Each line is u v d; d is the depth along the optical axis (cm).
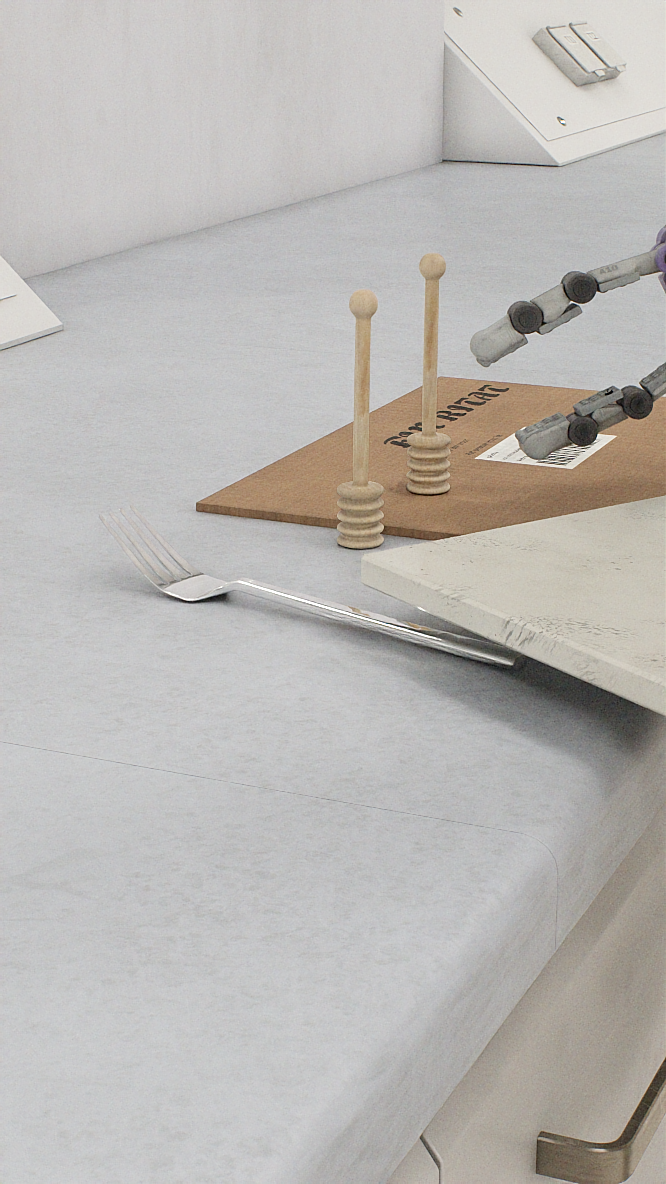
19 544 91.2
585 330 138.7
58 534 92.7
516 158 232.0
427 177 220.7
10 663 76.7
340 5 205.1
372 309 87.7
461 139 234.0
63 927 56.6
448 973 54.9
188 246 174.1
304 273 160.9
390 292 152.7
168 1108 48.0
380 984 53.6
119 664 76.6
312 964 54.6
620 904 84.6
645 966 89.7
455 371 126.1
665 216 192.1
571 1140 76.9
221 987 53.4
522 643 71.2
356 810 64.1
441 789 65.6
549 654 70.1
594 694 73.7
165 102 175.5
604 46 264.7
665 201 202.4
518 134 231.2
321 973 54.2
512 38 249.0
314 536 92.4
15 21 153.3
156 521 94.7
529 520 93.4
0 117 153.1
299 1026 51.6
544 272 161.5
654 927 90.3
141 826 62.9
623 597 73.6
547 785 65.9
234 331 138.3
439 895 58.5
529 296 151.2
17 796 65.1
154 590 85.0
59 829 62.7
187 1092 48.6
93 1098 48.4
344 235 180.2
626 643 69.0
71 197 163.6
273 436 110.3
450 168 228.8
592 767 67.5
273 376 124.7
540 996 76.5
